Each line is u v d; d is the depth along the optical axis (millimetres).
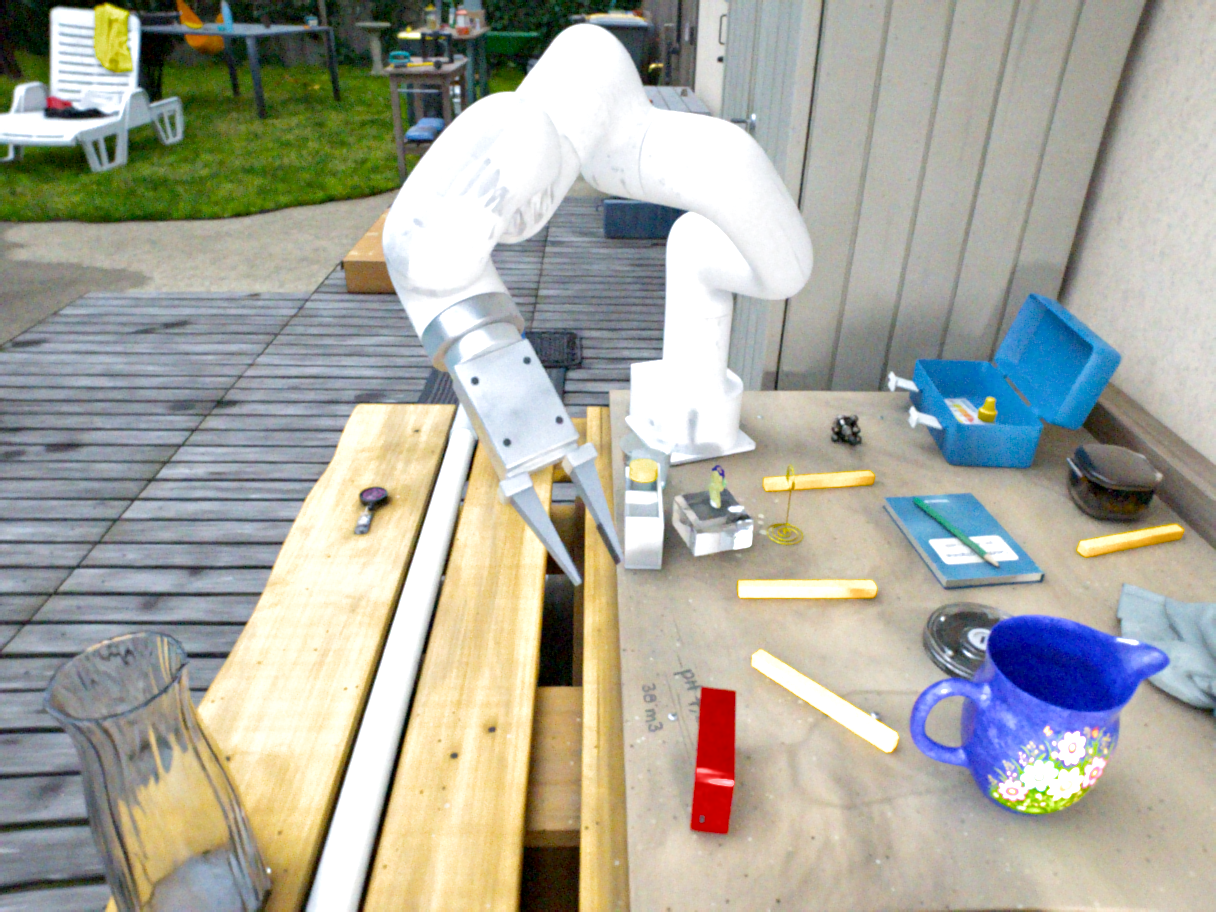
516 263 4190
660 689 696
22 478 2342
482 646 758
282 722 676
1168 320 1043
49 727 1583
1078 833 584
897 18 1063
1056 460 1051
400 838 588
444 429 1116
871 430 1110
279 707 690
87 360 3043
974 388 1192
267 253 4253
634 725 662
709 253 915
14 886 1328
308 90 10095
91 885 1327
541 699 734
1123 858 569
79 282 3810
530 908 718
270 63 12272
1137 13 1070
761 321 1326
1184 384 1015
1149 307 1080
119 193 5343
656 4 9518
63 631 1805
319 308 3572
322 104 8811
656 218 4594
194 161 6046
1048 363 1095
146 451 2485
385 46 12236
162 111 6600
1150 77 1083
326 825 601
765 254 808
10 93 8814
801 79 1098
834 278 1231
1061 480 1008
